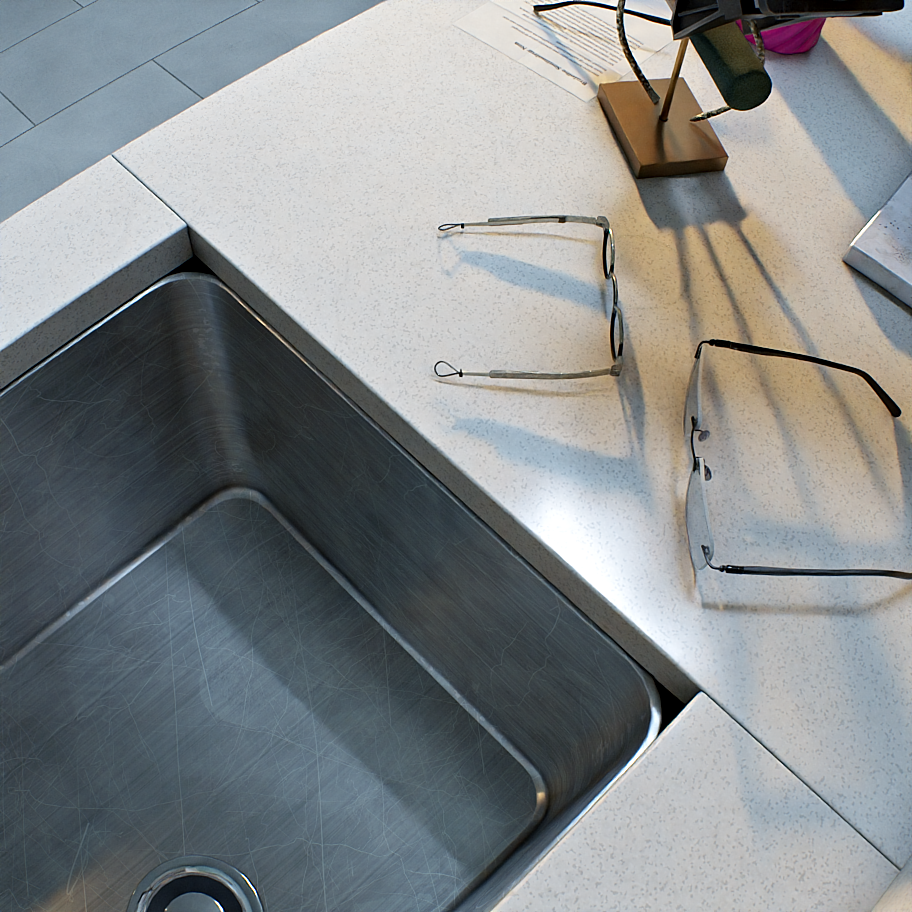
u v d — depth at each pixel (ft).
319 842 2.276
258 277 1.885
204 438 2.499
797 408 1.776
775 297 1.907
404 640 2.534
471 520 1.774
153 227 1.944
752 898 1.344
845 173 2.102
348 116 2.122
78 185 2.001
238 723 2.415
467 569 1.930
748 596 1.587
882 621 1.569
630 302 1.884
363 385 1.780
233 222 1.955
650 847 1.382
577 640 1.743
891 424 1.766
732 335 1.854
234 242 1.928
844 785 1.430
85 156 6.186
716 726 1.476
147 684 2.454
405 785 2.354
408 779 2.361
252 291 1.911
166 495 2.545
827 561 1.622
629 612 1.568
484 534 1.769
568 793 2.115
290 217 1.965
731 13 1.536
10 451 1.984
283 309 1.850
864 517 1.666
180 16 6.966
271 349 2.011
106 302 1.929
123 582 2.591
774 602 1.582
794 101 2.220
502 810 2.330
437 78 2.197
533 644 1.910
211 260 1.980
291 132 2.092
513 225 1.972
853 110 2.219
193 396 2.346
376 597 2.510
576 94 2.186
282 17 6.967
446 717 2.443
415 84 2.184
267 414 2.282
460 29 2.296
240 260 1.905
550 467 1.696
